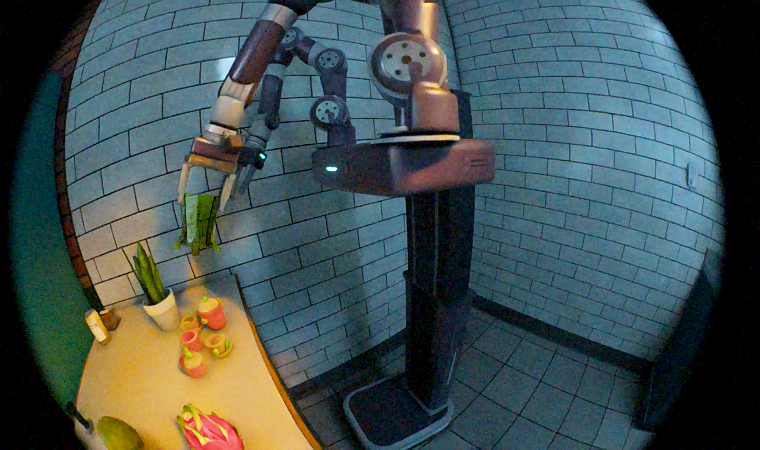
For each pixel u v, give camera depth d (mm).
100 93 312
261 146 598
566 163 977
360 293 1230
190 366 317
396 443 650
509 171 1319
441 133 280
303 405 1067
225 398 306
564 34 628
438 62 238
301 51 523
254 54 288
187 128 611
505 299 1547
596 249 903
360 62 939
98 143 378
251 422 266
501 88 1157
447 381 713
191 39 491
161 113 529
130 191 519
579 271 1019
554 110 929
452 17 1165
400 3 216
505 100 1170
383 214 1208
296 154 886
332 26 805
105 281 469
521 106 1098
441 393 732
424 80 246
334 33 822
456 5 1081
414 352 810
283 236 926
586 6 366
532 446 539
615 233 778
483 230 1610
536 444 539
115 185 471
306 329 1077
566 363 959
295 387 1102
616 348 722
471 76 1293
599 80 599
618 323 744
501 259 1526
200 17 467
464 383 1114
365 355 1371
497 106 1233
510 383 1007
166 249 645
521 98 1075
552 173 1072
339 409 1047
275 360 1001
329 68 533
